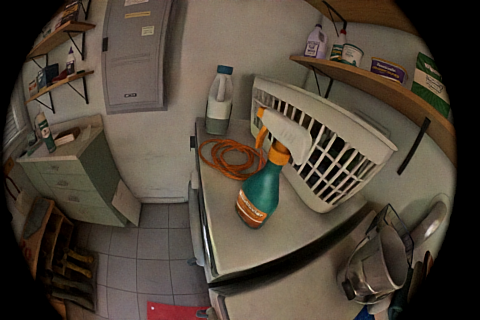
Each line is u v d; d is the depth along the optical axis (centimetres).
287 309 13.0
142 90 54.2
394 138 29.6
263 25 53.2
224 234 24.9
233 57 64.8
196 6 39.7
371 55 29.1
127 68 44.2
